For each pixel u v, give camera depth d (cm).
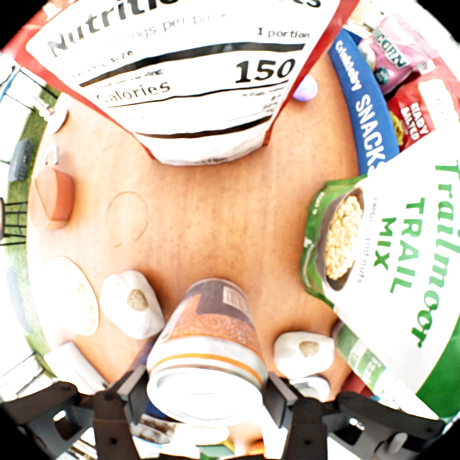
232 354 6.4
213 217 17.3
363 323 7.3
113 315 12.1
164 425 10.9
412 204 5.5
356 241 9.0
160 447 17.0
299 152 17.4
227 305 10.7
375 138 13.6
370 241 8.1
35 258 16.3
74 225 16.6
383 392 6.7
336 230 11.3
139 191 16.9
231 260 17.4
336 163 17.6
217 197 17.2
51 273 16.2
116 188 16.7
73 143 16.2
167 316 17.4
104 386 16.1
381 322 6.0
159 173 16.9
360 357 11.3
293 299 17.8
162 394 5.6
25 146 68.7
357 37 10.8
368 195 8.8
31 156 82.0
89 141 16.3
